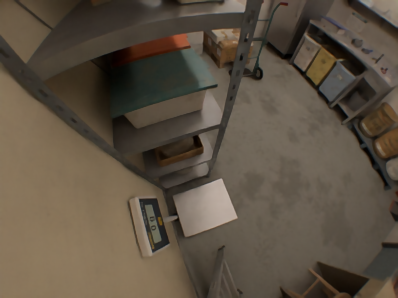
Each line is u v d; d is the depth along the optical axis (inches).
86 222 10.63
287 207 51.55
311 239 45.19
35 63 6.51
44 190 7.48
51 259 5.85
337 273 31.15
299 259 42.24
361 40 50.46
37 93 7.84
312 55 72.53
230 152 62.35
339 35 55.80
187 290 30.60
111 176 18.68
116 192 18.55
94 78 20.39
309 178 56.47
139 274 14.95
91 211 11.94
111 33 7.28
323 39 69.87
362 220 45.90
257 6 8.20
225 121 22.38
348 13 51.97
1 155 4.91
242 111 72.22
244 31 9.96
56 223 7.50
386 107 49.92
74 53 7.21
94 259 9.47
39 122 8.38
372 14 40.24
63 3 12.00
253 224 49.36
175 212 51.69
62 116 10.69
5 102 5.50
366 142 59.51
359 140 65.17
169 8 8.85
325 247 43.09
